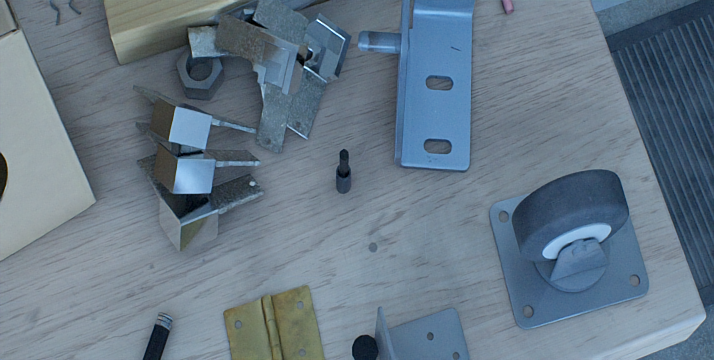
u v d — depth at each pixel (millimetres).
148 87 844
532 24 870
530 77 856
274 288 799
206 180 788
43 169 736
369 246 811
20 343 781
